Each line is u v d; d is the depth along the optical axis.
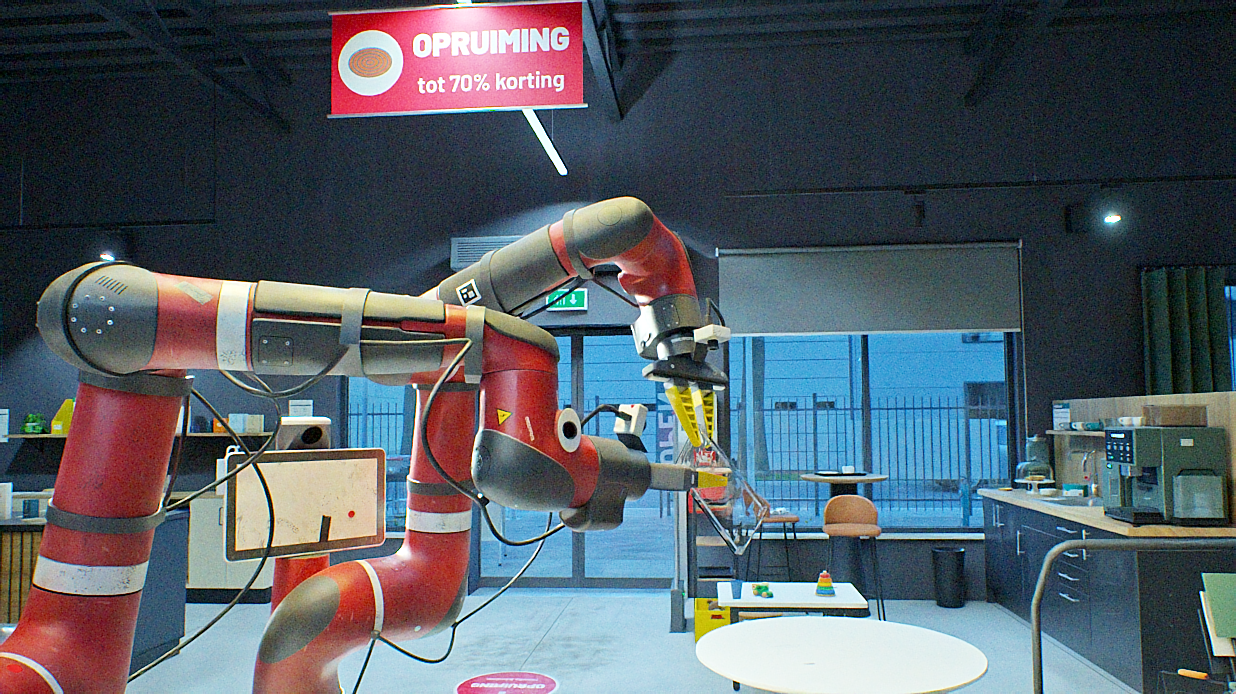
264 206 7.603
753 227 7.203
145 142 7.738
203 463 7.522
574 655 5.393
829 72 7.217
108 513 0.909
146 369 0.860
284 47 7.071
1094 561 4.887
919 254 7.054
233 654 5.498
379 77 3.990
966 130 7.089
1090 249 6.948
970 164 7.071
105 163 7.762
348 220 7.526
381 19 4.005
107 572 0.909
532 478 0.859
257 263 7.579
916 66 7.155
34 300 7.750
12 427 7.702
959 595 6.614
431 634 1.368
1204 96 6.934
